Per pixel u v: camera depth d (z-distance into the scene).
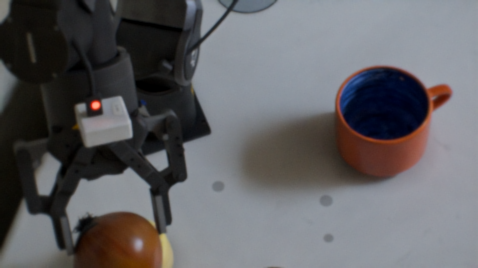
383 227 1.132
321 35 1.275
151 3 1.094
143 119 0.924
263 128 1.207
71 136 0.908
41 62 0.818
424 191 1.153
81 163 0.909
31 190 0.912
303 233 1.133
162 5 1.092
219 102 1.230
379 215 1.140
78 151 0.904
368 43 1.265
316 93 1.230
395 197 1.151
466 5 1.289
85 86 0.870
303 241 1.128
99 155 0.919
